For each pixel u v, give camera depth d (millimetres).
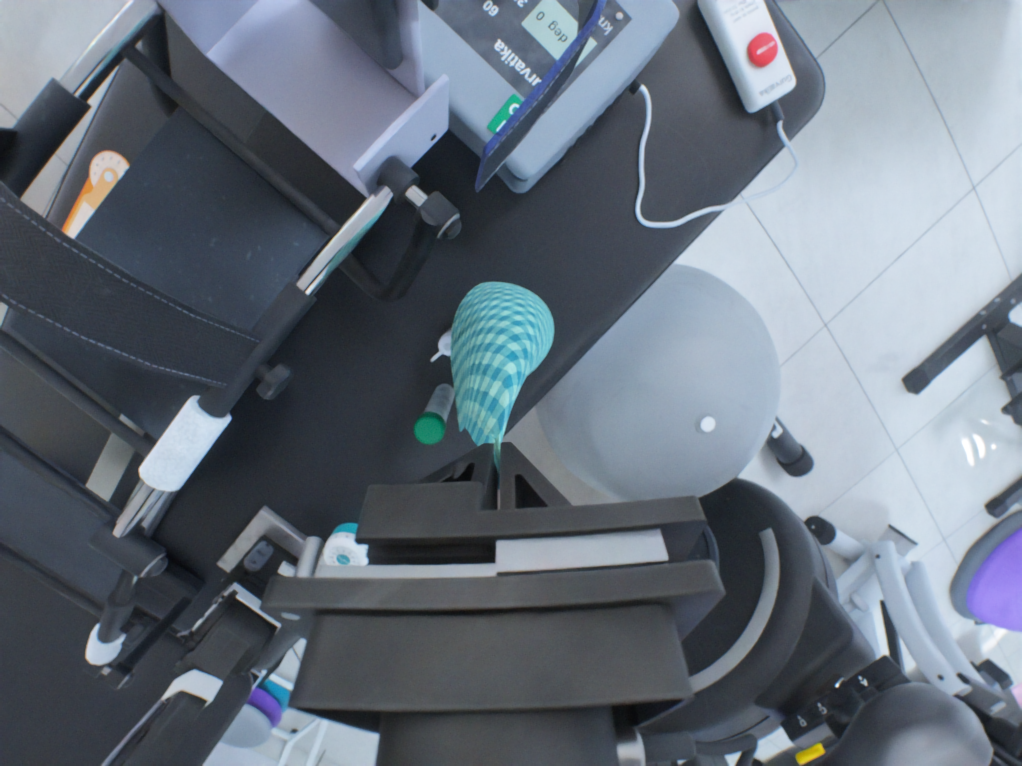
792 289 999
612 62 312
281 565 545
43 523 366
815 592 588
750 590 657
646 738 90
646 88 409
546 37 304
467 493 99
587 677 69
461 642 75
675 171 438
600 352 611
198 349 233
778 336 1040
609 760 70
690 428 566
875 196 925
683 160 434
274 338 271
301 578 82
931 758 377
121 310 191
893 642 1042
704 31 390
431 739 65
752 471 1174
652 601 78
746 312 612
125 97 386
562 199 446
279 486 551
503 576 82
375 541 91
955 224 951
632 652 71
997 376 1106
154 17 229
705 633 665
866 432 1149
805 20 795
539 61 311
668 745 88
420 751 65
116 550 266
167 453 261
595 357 615
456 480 125
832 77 835
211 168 287
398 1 209
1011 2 778
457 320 381
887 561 1088
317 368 501
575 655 72
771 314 1020
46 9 724
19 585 553
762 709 545
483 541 91
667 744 88
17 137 215
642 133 424
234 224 298
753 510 769
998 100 850
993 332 1024
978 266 990
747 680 559
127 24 221
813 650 533
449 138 421
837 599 630
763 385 583
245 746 1297
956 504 1266
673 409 564
